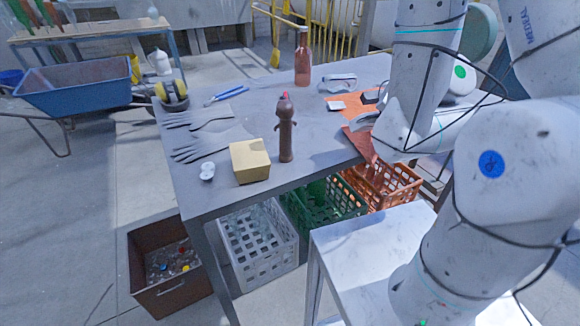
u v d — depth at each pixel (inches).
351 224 25.32
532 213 8.92
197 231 26.60
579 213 9.16
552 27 10.47
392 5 108.64
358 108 42.29
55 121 101.68
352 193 59.18
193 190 27.89
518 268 11.75
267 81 50.67
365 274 21.45
